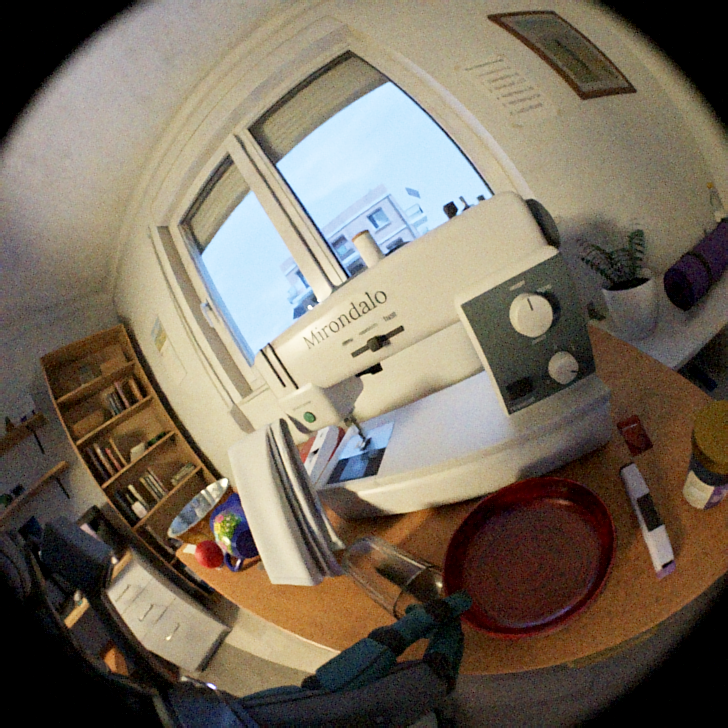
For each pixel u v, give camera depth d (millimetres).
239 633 595
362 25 290
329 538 256
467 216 179
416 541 238
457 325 672
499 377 204
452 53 308
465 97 391
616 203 363
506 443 205
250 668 369
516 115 369
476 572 149
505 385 205
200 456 1523
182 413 1364
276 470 284
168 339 1114
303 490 285
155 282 1005
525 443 202
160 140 601
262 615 188
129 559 468
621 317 326
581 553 100
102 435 930
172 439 1418
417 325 226
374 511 295
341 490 298
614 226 396
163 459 1313
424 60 350
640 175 268
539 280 164
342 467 344
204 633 485
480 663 67
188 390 1219
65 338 835
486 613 104
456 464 230
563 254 499
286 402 308
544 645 54
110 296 1265
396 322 230
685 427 92
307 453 573
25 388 429
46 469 435
